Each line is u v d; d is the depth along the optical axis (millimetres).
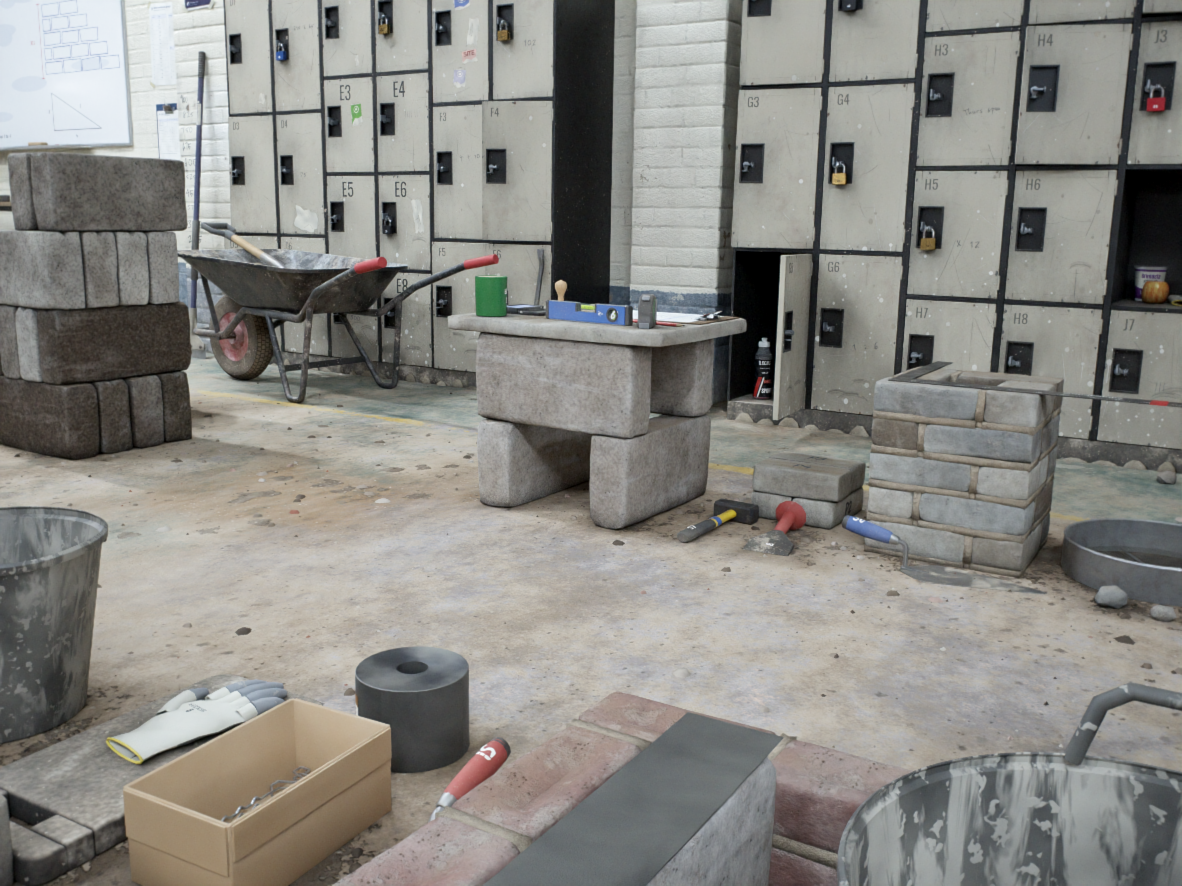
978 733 1532
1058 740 1515
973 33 3294
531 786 1094
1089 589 2153
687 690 1658
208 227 4779
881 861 789
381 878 927
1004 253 3348
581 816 882
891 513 2333
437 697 1388
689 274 4215
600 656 1782
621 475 2470
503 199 4228
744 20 3631
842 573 2226
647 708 1259
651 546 2389
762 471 2607
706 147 4094
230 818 1237
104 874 1169
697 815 885
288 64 4796
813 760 1141
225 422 3722
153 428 3304
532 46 4121
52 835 1179
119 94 6070
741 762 974
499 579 2153
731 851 930
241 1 4886
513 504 2680
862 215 3562
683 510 2677
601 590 2099
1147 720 1581
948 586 2157
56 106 6388
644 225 4284
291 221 4940
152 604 1981
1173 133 3058
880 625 1941
